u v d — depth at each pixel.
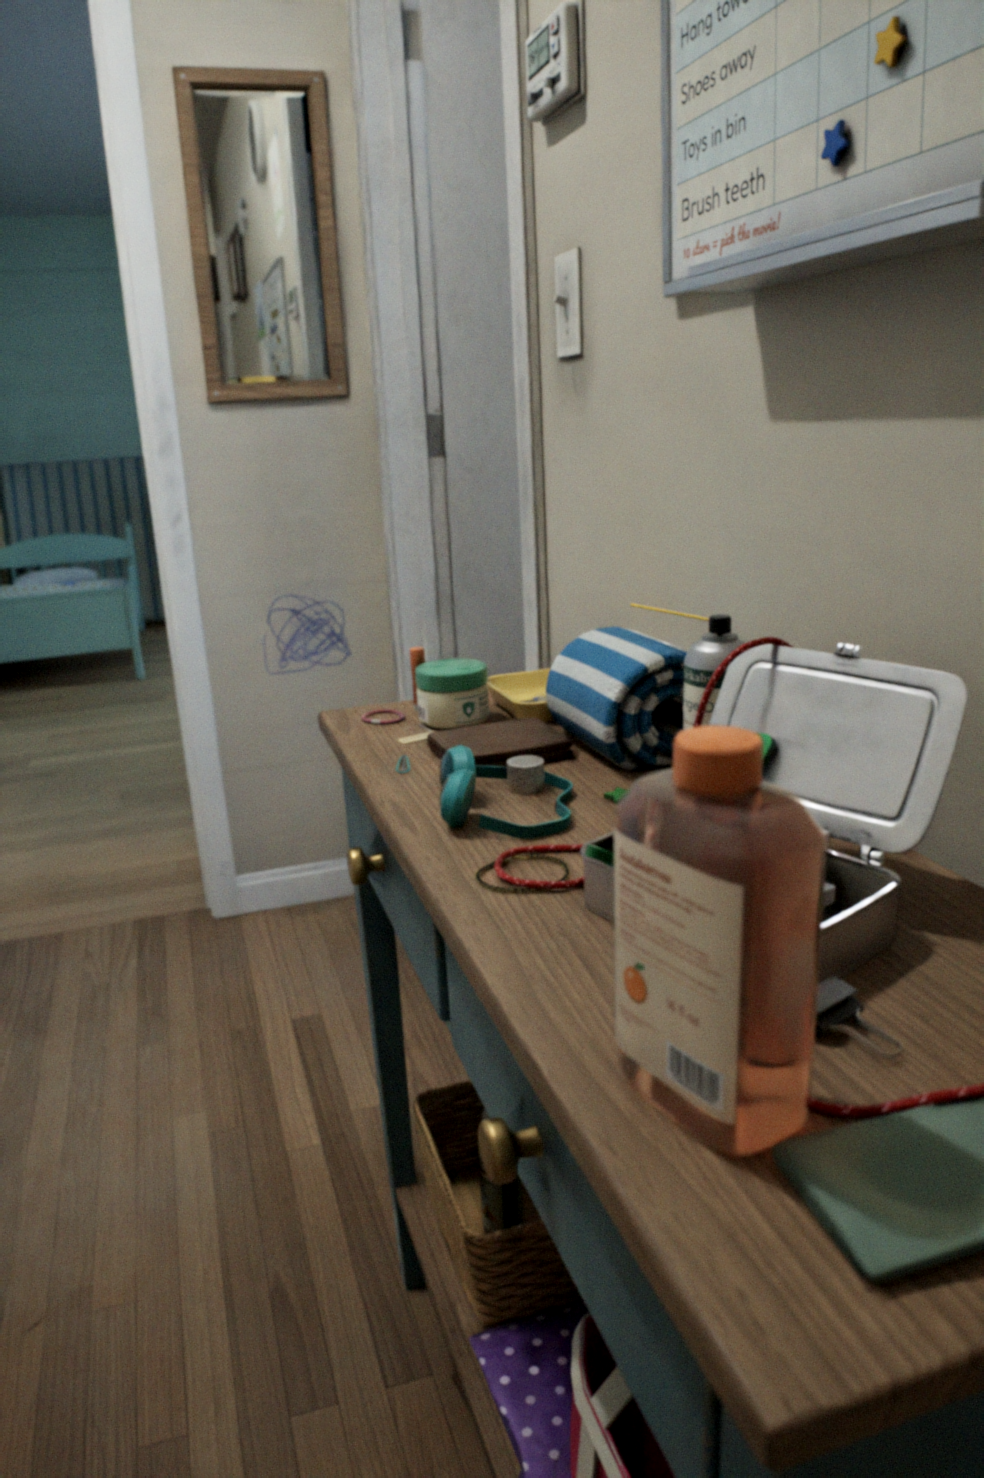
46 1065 1.845
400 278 2.092
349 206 2.069
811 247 0.657
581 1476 0.678
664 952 0.422
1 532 5.906
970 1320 0.336
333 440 2.187
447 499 2.254
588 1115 0.452
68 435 6.504
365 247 2.074
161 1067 1.827
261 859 2.393
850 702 0.630
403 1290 1.325
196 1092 1.753
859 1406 0.312
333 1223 1.446
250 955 2.210
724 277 0.760
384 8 1.940
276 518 2.195
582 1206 0.496
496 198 2.021
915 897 0.635
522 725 0.971
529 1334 1.028
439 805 0.829
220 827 2.326
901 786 0.594
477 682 1.020
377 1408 1.160
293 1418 1.151
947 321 0.631
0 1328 1.283
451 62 1.952
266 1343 1.252
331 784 2.395
